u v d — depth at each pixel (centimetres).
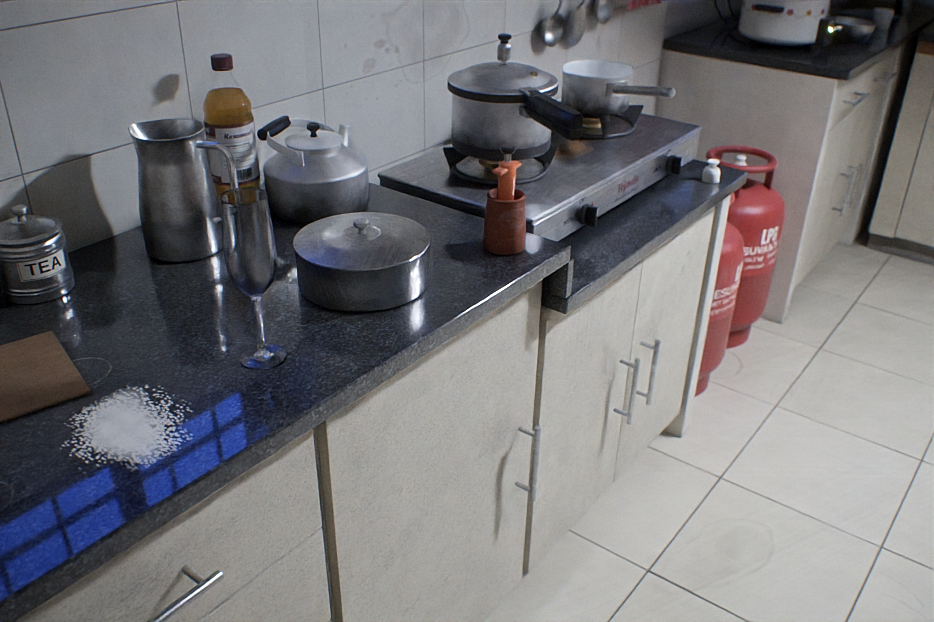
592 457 186.4
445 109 195.0
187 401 97.9
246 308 116.9
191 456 89.4
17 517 80.9
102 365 104.1
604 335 169.9
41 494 83.8
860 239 350.0
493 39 201.1
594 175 164.0
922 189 317.6
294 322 113.9
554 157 172.6
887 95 312.0
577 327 158.4
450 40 188.6
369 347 108.7
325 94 163.8
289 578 111.4
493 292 122.1
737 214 248.3
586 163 169.9
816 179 262.9
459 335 126.0
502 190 129.3
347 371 103.9
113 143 131.4
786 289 281.6
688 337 213.8
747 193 252.2
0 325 111.9
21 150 120.1
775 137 264.0
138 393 99.1
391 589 133.9
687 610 181.2
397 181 161.1
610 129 189.2
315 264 114.3
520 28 208.4
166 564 92.4
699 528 202.8
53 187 125.8
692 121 278.8
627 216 172.4
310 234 121.1
